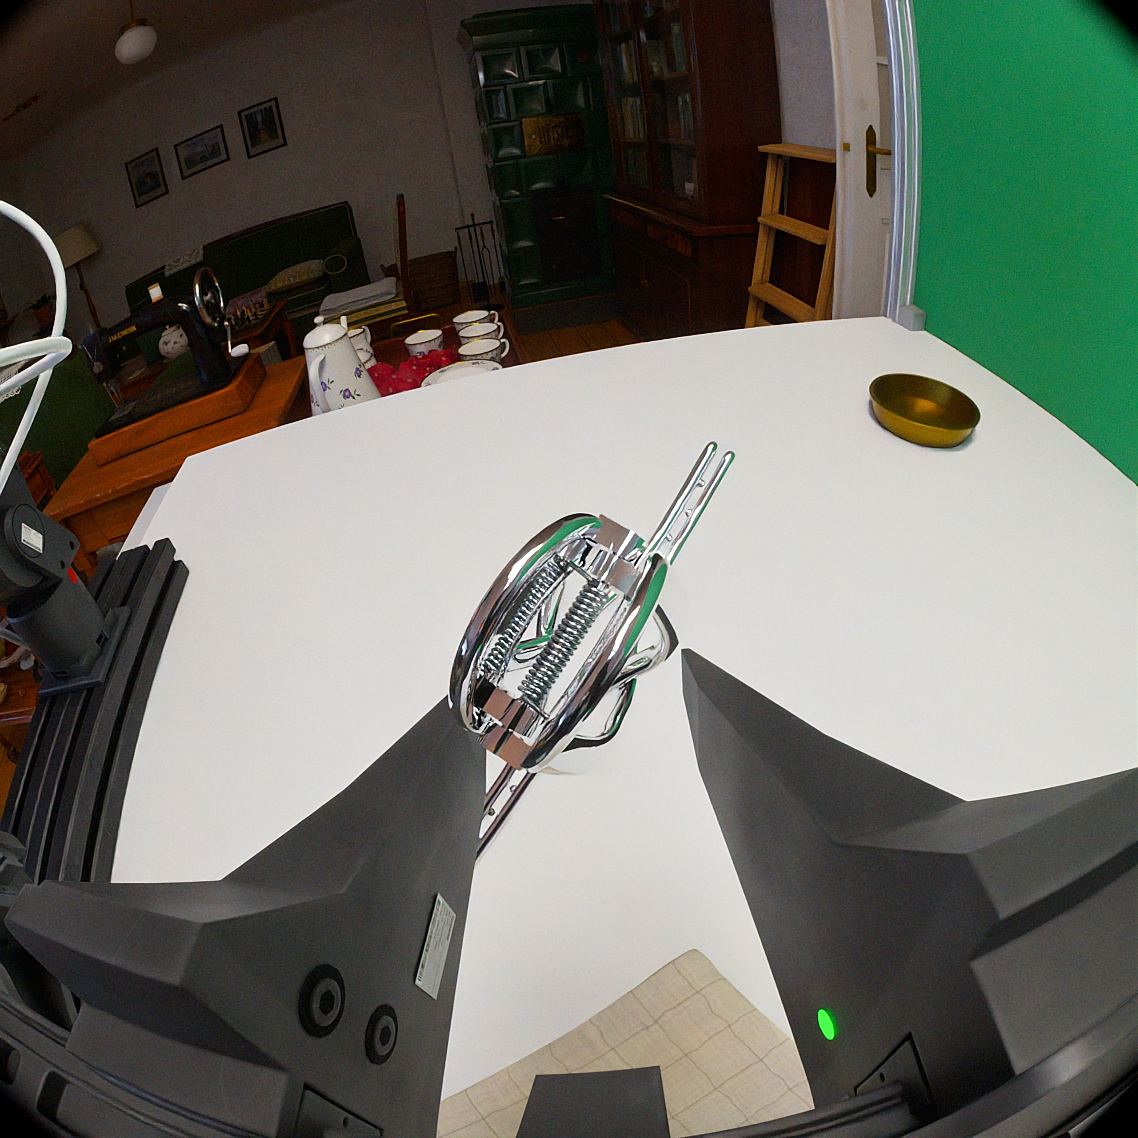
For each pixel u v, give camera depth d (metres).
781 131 1.577
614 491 0.441
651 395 0.552
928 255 0.581
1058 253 0.381
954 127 0.436
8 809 0.219
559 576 0.077
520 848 0.247
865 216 1.201
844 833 0.051
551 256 3.301
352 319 2.378
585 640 0.337
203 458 0.601
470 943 0.214
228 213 3.280
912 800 0.052
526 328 3.158
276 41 2.543
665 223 1.936
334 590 0.396
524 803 0.265
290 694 0.329
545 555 0.072
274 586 0.408
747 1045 0.158
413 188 3.531
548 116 2.744
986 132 0.395
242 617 0.387
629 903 0.222
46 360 0.191
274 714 0.319
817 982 0.054
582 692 0.065
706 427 0.496
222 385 0.977
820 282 1.482
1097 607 0.286
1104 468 0.392
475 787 0.094
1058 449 0.421
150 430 0.974
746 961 0.194
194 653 0.364
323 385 0.888
